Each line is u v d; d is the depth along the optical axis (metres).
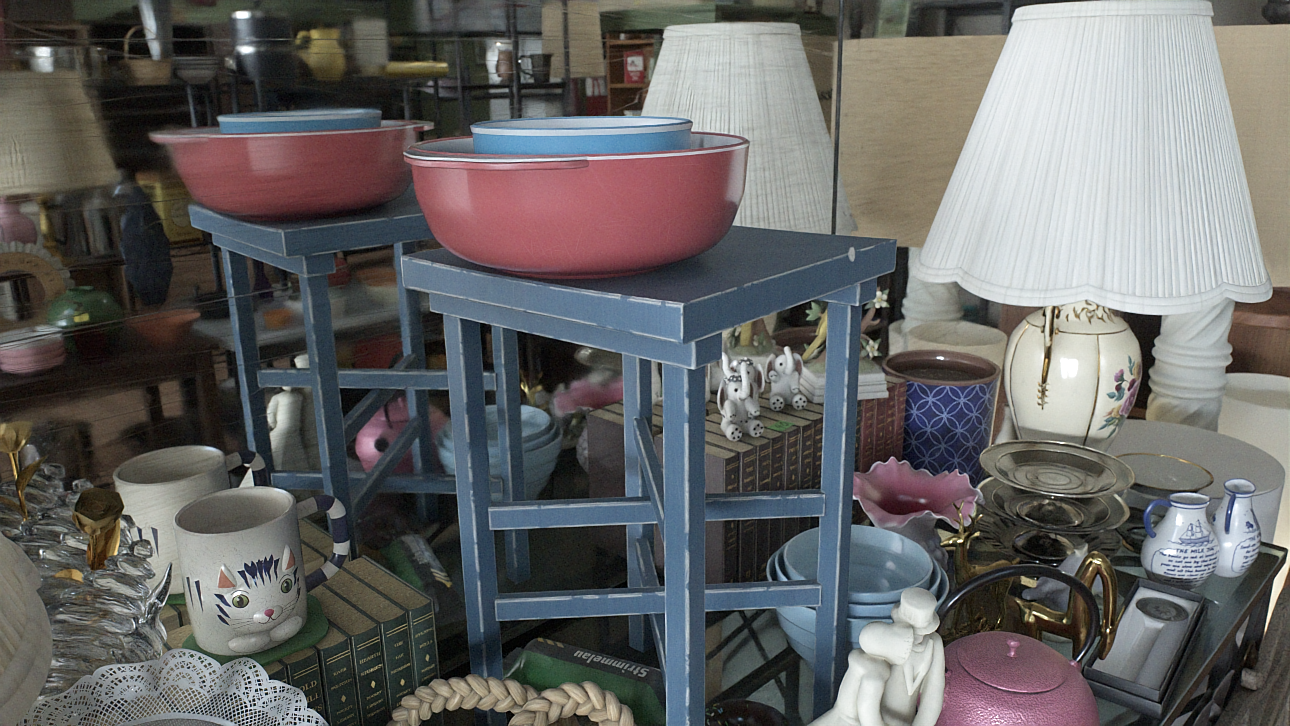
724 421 1.059
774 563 0.936
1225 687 1.014
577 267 0.586
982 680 0.737
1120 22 0.988
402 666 0.737
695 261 0.668
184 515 0.682
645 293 0.571
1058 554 1.057
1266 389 1.856
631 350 0.597
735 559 1.046
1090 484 1.035
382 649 0.725
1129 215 0.980
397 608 0.739
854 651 0.648
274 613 0.664
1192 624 0.948
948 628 0.970
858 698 0.628
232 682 0.628
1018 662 0.750
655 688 0.829
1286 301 2.015
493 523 0.763
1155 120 0.979
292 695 0.649
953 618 0.958
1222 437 1.453
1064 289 0.996
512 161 0.537
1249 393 1.868
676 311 0.543
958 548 0.924
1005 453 1.095
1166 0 0.981
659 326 0.554
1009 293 1.025
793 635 0.876
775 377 1.125
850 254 0.678
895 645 0.631
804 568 0.945
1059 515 1.040
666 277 0.616
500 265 0.600
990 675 0.738
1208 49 1.004
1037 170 1.020
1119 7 0.985
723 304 0.570
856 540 0.960
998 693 0.728
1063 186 1.004
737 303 0.581
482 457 0.748
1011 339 1.197
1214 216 0.991
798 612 0.853
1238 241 1.004
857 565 0.958
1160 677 0.877
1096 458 1.076
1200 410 1.638
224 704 0.640
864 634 0.636
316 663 0.685
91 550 0.589
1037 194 1.019
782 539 1.106
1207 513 1.263
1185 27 0.989
